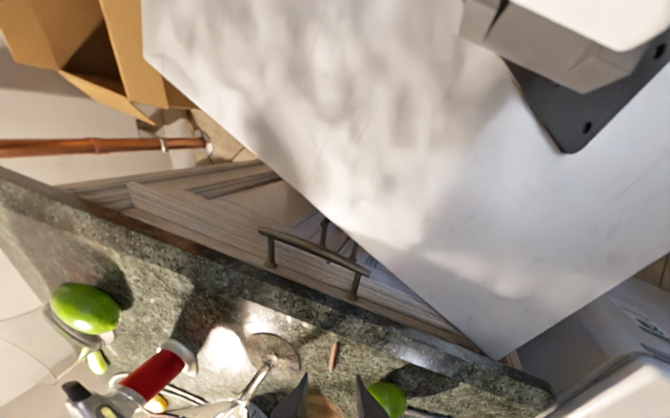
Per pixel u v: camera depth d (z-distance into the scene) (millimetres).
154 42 204
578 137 190
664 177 202
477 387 306
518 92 186
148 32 201
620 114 184
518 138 202
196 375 397
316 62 195
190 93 221
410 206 248
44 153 521
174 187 438
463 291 296
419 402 345
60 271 304
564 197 222
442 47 179
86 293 284
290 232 476
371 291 405
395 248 277
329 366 322
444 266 281
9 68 488
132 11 461
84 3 513
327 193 254
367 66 191
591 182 212
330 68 196
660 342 406
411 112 204
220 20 189
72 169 626
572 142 192
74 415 260
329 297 294
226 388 412
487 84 186
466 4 89
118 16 455
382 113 207
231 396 426
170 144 764
